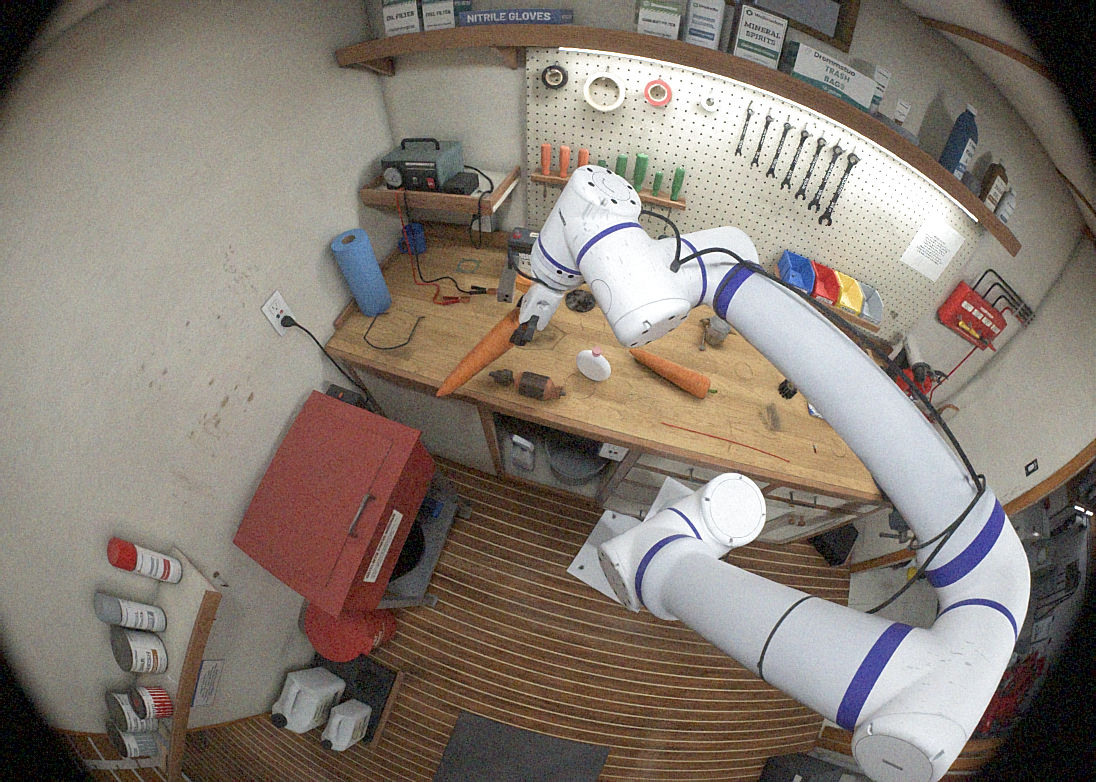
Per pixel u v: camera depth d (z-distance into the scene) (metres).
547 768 0.920
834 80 0.400
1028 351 0.433
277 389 0.865
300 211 0.771
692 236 0.418
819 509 0.935
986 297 0.551
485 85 0.794
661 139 0.771
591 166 0.418
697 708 1.044
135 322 0.409
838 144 0.562
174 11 0.177
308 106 0.642
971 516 0.135
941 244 0.560
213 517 0.666
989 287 0.521
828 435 0.838
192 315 0.548
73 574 0.215
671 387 0.938
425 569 1.272
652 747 0.953
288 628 0.975
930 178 0.386
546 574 1.451
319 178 0.789
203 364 0.604
